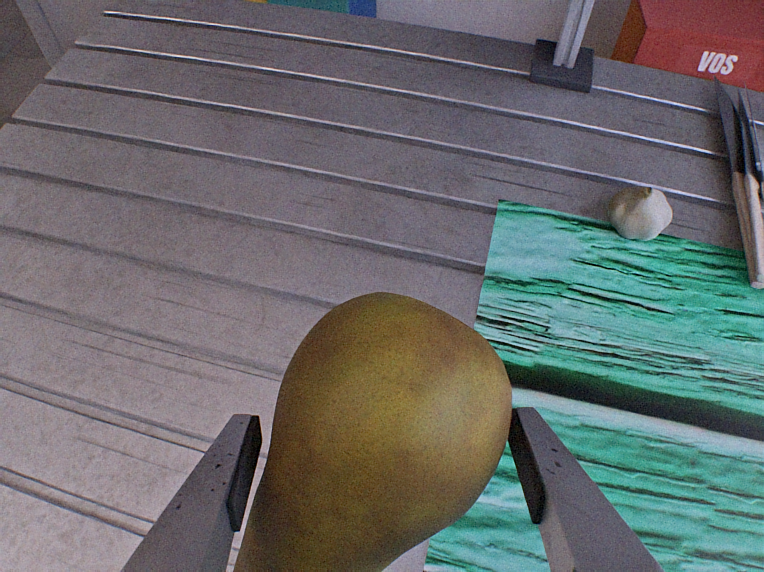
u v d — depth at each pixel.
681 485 0.349
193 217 0.460
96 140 0.507
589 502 0.118
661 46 0.772
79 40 0.589
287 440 0.132
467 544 0.332
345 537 0.130
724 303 0.419
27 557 0.323
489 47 0.578
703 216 0.464
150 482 0.350
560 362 0.394
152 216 0.461
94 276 0.430
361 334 0.132
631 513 0.340
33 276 0.430
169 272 0.447
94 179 0.482
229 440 0.141
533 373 0.390
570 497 0.120
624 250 0.444
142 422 0.383
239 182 0.480
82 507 0.352
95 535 0.332
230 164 0.491
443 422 0.123
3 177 0.485
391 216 0.461
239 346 0.400
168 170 0.487
